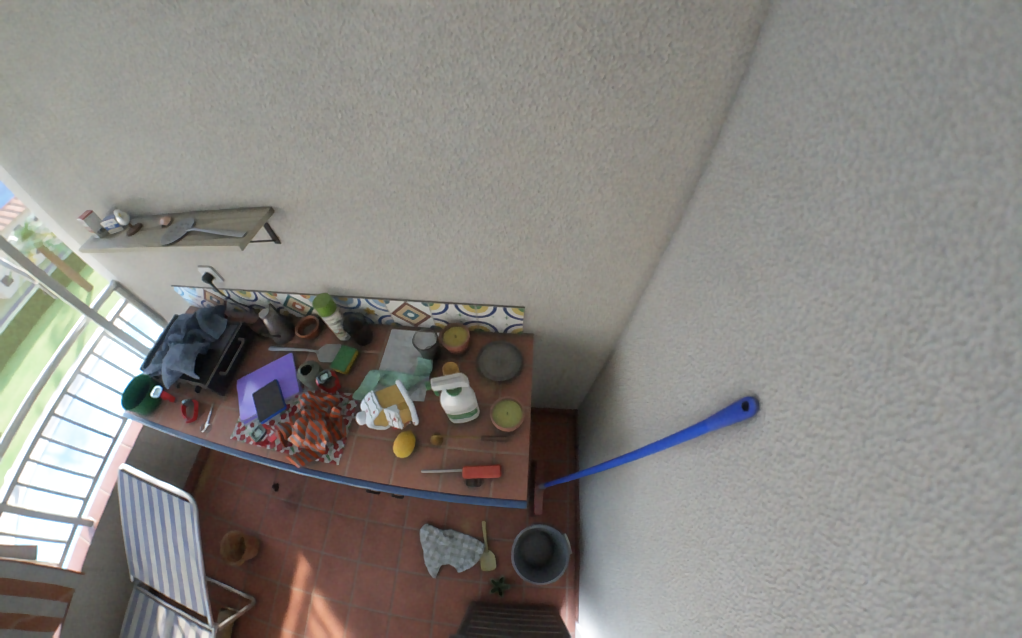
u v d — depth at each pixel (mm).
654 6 342
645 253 733
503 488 766
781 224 345
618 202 625
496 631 830
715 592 366
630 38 383
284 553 1234
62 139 462
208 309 949
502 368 977
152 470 1127
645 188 591
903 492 161
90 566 707
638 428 802
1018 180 92
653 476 668
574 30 383
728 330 457
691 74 409
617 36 383
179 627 760
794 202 320
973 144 118
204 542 1198
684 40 372
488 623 899
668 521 560
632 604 634
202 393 885
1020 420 89
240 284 962
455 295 925
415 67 438
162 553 828
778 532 287
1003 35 77
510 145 545
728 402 438
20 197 597
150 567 816
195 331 893
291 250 806
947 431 137
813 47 254
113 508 886
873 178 211
